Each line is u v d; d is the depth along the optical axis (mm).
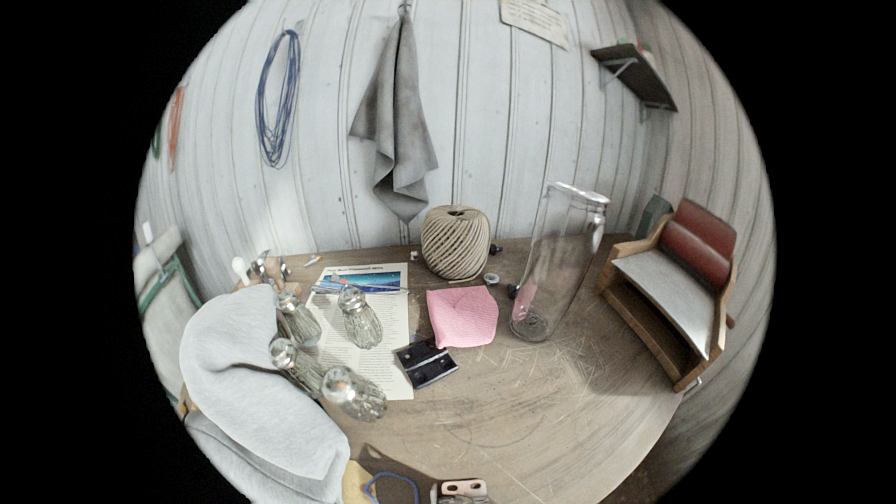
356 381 92
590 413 106
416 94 244
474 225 261
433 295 246
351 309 148
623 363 146
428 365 167
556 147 388
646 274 183
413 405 132
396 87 220
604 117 353
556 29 190
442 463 83
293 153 257
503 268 336
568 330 210
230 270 310
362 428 101
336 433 76
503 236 489
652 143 386
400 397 137
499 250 372
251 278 239
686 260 183
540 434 101
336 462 57
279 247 343
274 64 118
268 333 103
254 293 116
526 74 279
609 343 179
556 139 376
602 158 422
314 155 281
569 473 55
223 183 199
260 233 310
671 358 104
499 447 96
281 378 79
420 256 359
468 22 188
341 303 148
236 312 86
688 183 267
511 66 264
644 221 265
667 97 166
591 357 167
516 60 254
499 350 191
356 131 270
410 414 123
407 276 304
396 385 147
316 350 161
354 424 102
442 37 209
